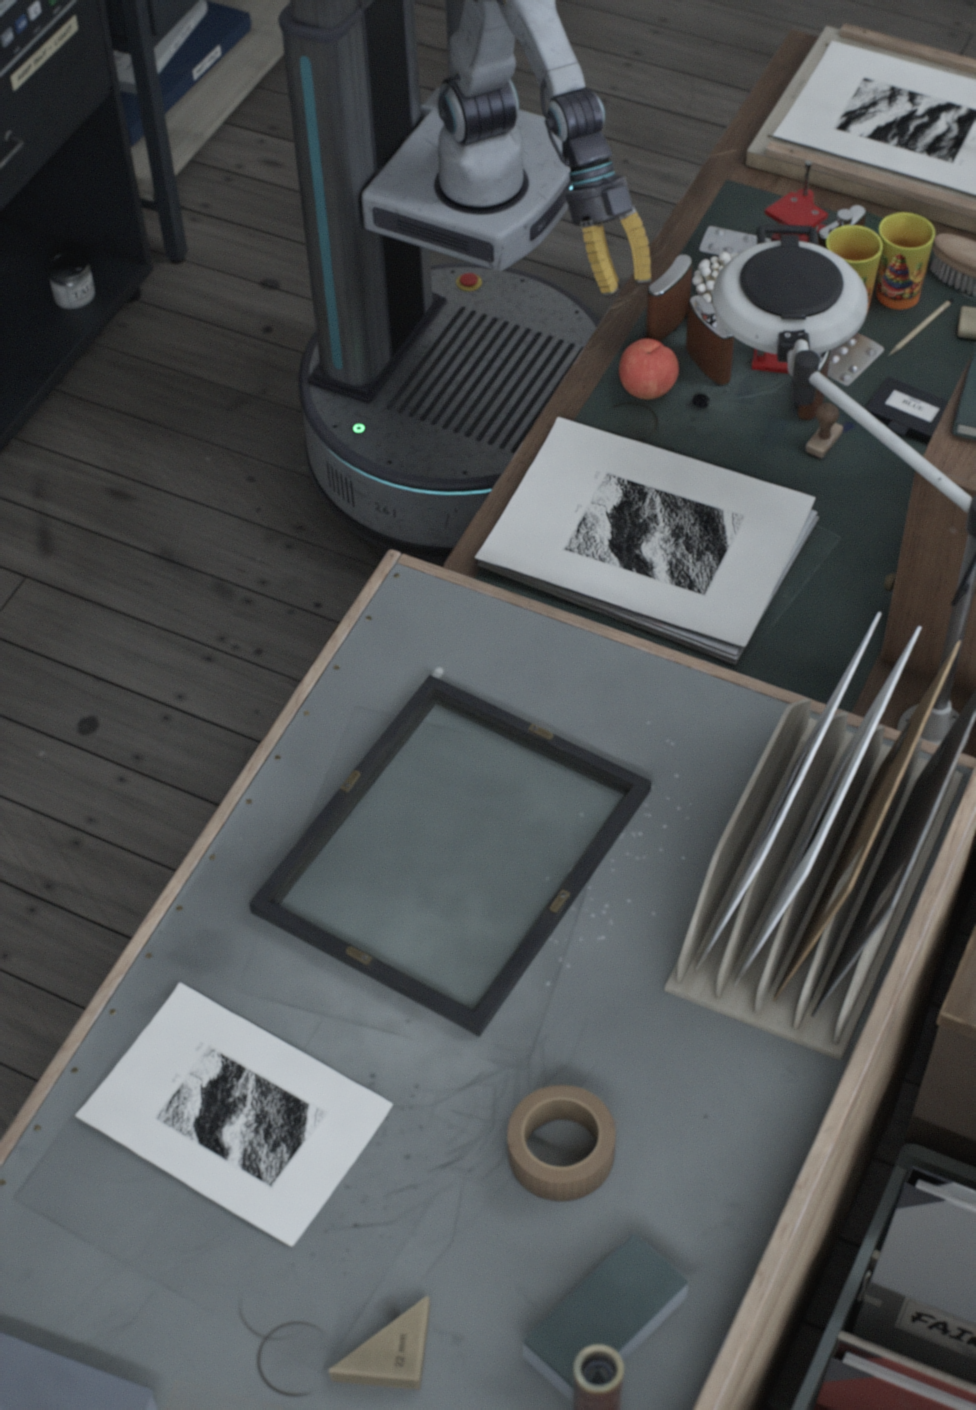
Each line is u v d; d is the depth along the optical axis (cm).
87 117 389.9
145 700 372.9
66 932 345.5
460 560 291.0
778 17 484.6
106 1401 204.3
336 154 337.6
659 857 244.4
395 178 348.0
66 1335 212.3
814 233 286.5
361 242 354.3
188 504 399.6
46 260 429.1
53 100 375.7
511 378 381.6
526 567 287.0
